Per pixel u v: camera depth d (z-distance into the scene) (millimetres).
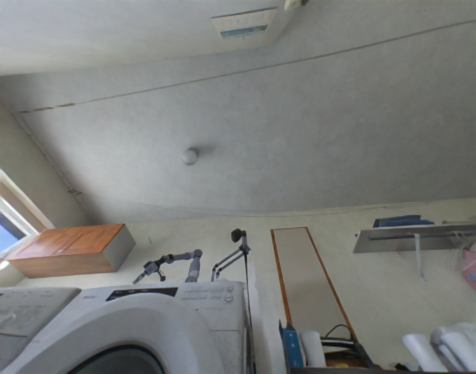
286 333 985
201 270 1734
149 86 1642
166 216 2441
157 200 2305
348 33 1436
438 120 1763
